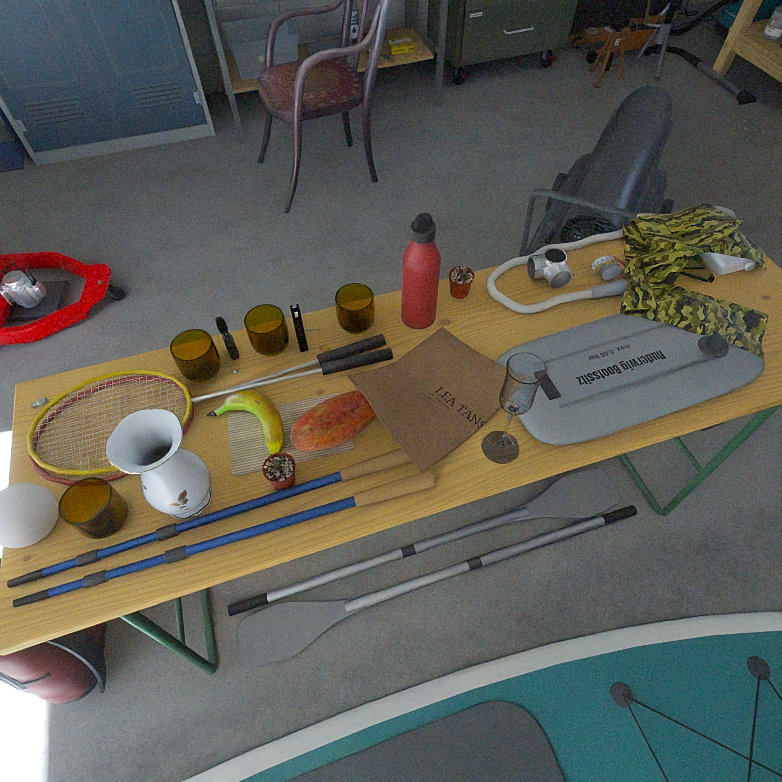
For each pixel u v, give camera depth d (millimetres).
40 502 860
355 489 931
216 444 987
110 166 2810
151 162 2827
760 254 1235
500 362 1057
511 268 1236
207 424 1011
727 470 1773
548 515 1675
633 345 1059
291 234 2486
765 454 1804
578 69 3302
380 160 2808
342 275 2326
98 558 860
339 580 1591
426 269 1000
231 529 895
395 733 1352
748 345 1058
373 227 2505
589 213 1773
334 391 1049
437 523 1685
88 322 2193
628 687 1397
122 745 1374
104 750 1369
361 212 2569
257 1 2453
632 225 1266
